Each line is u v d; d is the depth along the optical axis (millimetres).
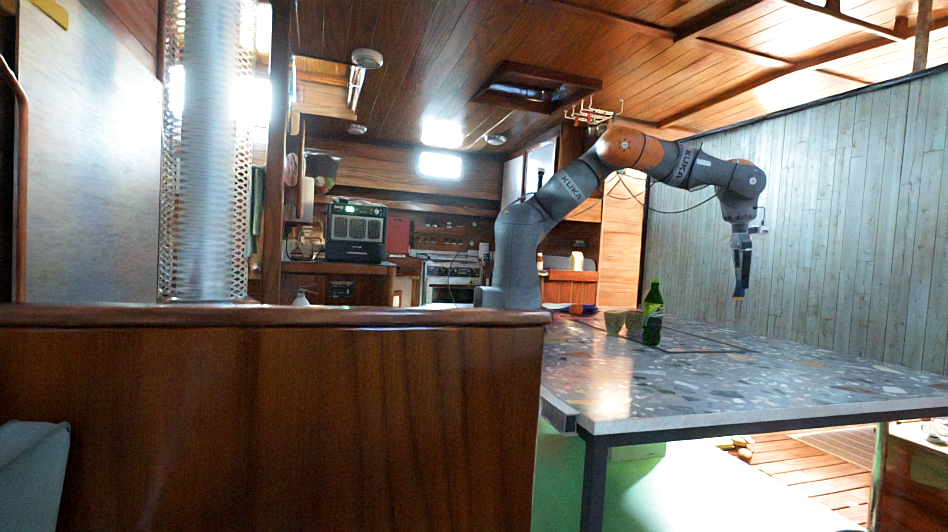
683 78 2600
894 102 1530
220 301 723
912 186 1472
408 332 608
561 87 3066
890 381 1264
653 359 1360
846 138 1669
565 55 2384
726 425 940
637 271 3363
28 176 515
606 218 3246
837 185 1691
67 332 486
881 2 1740
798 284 1816
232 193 729
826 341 1705
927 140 1440
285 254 2400
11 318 464
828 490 2235
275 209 2090
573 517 1485
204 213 724
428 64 2542
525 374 670
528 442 679
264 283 2094
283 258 2268
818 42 2114
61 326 487
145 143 852
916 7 1756
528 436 678
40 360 479
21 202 479
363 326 591
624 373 1179
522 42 2268
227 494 547
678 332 1885
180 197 695
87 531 502
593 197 3344
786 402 1014
